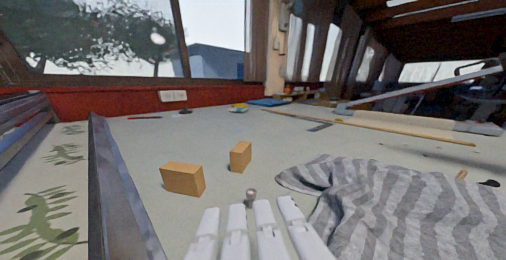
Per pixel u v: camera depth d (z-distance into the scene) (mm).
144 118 858
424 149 509
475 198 246
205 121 823
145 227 211
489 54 5853
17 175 344
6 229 221
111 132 588
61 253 190
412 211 243
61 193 290
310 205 272
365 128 735
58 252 191
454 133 678
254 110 1152
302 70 2043
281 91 1919
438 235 217
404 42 4524
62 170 364
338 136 621
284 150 488
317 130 687
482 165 414
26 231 218
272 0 1382
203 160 420
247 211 258
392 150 498
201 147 502
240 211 116
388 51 5114
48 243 202
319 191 302
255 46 1401
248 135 619
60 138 560
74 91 801
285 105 1415
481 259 188
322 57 2285
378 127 754
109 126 713
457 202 228
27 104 488
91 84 866
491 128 635
